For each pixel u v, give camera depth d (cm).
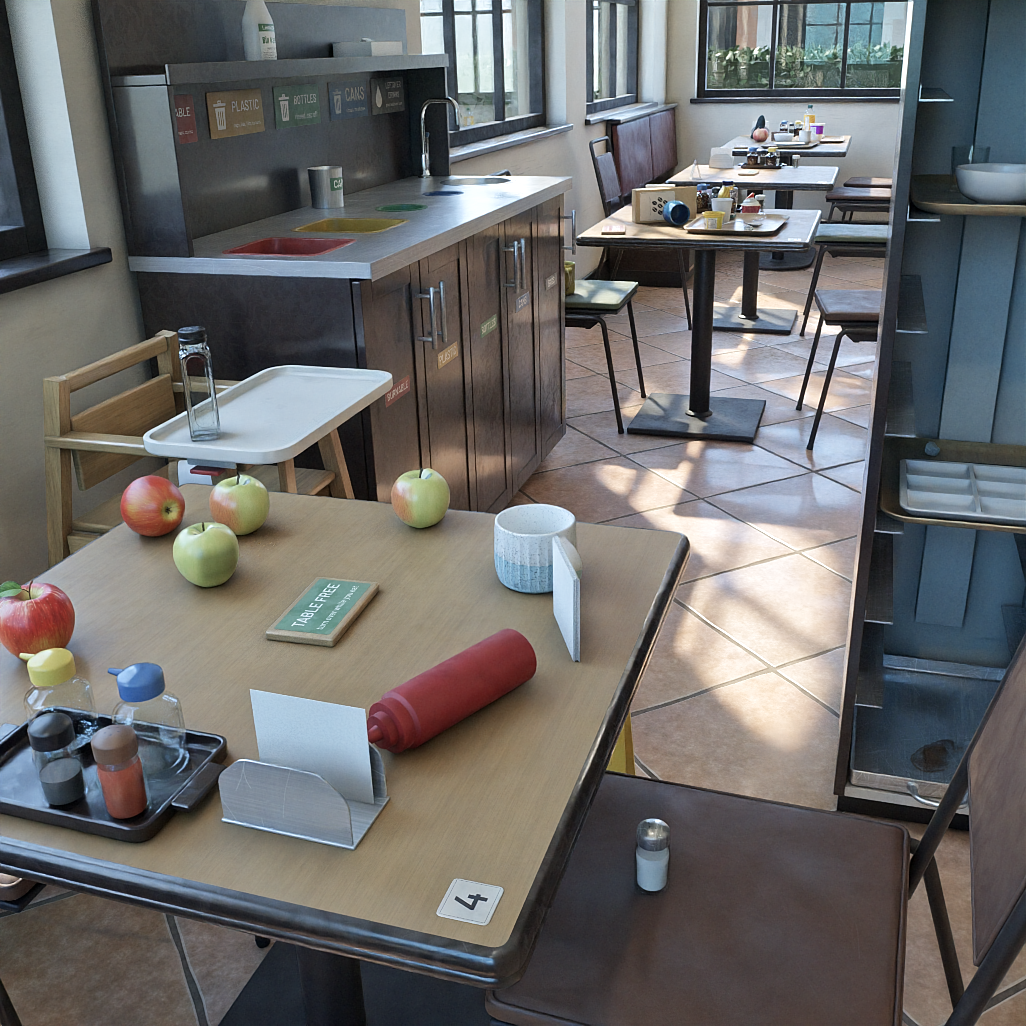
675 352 497.7
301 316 218.5
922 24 143.5
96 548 139.1
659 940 108.9
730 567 292.8
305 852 85.1
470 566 131.6
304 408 193.9
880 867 118.1
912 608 225.7
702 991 102.9
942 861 185.7
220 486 139.4
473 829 87.2
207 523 128.7
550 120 532.9
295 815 85.9
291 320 219.5
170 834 87.4
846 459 365.9
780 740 219.7
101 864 84.3
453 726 100.6
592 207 596.1
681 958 106.9
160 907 82.9
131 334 230.8
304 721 88.9
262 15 244.8
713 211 362.7
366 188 323.5
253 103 260.6
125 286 227.3
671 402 420.3
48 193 213.7
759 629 261.5
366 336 217.1
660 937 109.3
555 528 129.3
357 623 119.2
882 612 180.6
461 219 260.5
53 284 206.9
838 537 308.7
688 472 358.4
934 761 196.1
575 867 119.5
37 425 206.5
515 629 117.1
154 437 179.5
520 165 470.1
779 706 231.0
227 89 250.0
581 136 560.7
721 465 363.5
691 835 123.0
